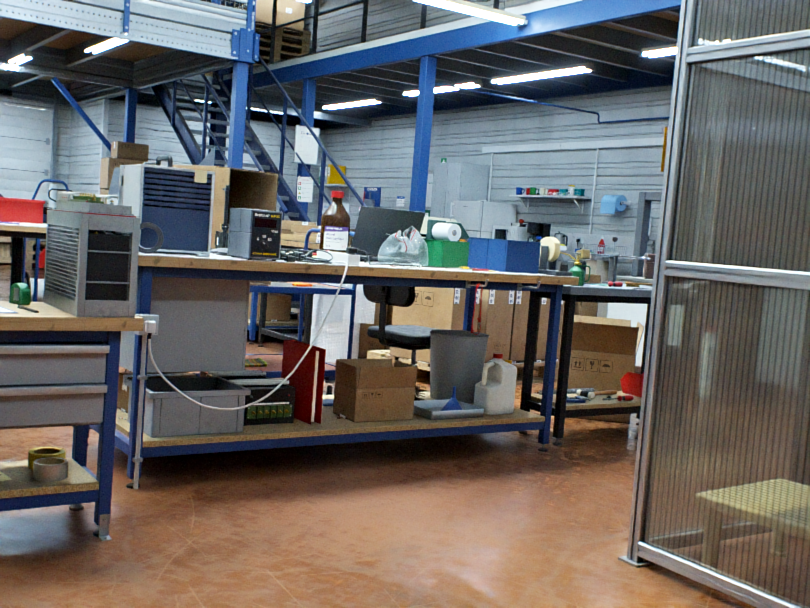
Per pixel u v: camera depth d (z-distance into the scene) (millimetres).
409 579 2747
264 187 5026
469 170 12275
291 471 3836
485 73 10819
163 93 12510
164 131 14621
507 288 4331
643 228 7692
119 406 3957
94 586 2529
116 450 3962
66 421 2811
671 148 2952
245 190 5149
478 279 4162
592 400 4948
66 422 2811
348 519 3264
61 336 2787
